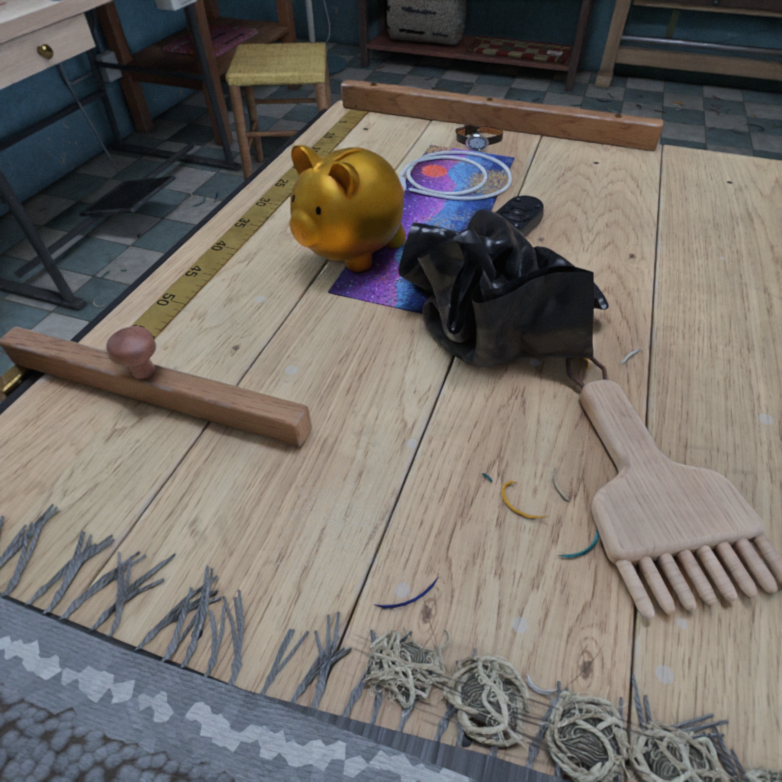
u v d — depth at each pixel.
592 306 0.424
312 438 0.434
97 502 0.396
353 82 0.849
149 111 2.762
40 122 2.136
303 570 0.361
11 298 1.828
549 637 0.333
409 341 0.508
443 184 0.702
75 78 2.333
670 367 0.485
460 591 0.352
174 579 0.357
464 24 3.242
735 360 0.491
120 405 0.458
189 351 0.501
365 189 0.510
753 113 2.834
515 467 0.415
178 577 0.358
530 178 0.717
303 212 0.512
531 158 0.756
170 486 0.404
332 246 0.526
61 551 0.371
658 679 0.317
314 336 0.513
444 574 0.360
